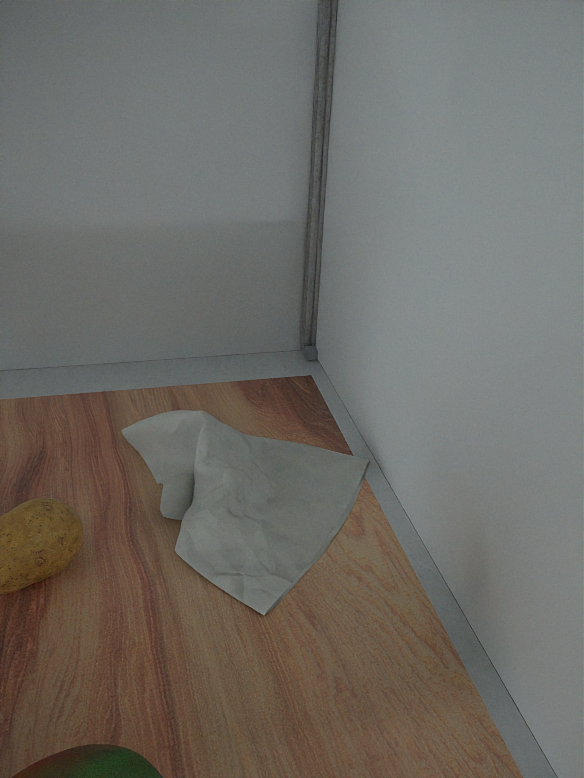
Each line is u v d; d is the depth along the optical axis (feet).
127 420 2.554
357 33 2.186
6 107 2.344
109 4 2.251
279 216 2.818
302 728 1.429
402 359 2.028
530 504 1.370
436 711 1.480
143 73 2.391
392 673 1.565
